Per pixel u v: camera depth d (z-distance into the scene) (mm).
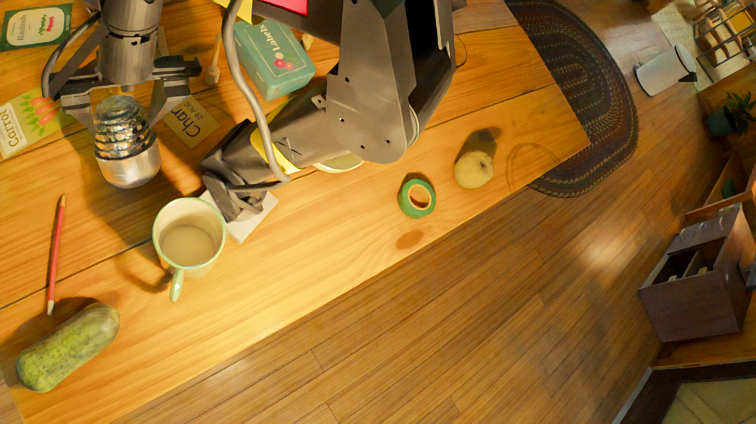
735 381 1525
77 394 410
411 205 686
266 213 576
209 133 585
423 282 1545
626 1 3553
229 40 240
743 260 1933
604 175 2308
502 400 1550
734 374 1554
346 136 270
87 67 369
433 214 727
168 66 410
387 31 193
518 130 903
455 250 1654
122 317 464
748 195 2288
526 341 1687
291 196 618
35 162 457
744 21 5847
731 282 1797
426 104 256
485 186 804
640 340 2062
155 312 485
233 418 1115
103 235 480
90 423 407
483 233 1746
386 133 250
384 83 219
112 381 435
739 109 3436
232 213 487
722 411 1422
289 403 1204
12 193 433
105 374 434
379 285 1461
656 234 2438
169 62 413
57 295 432
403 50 213
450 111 822
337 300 1376
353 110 248
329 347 1316
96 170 496
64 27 516
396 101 226
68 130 490
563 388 1708
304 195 629
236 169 424
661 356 2075
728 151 3535
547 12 2615
